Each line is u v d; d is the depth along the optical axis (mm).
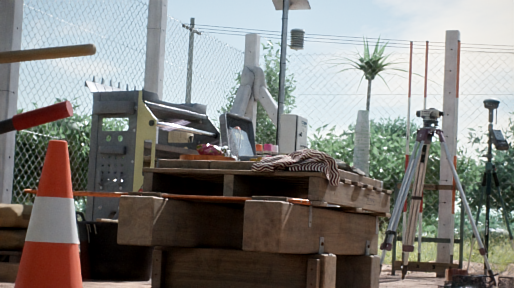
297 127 9575
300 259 4482
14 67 6681
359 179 4998
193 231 4618
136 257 5552
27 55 2371
